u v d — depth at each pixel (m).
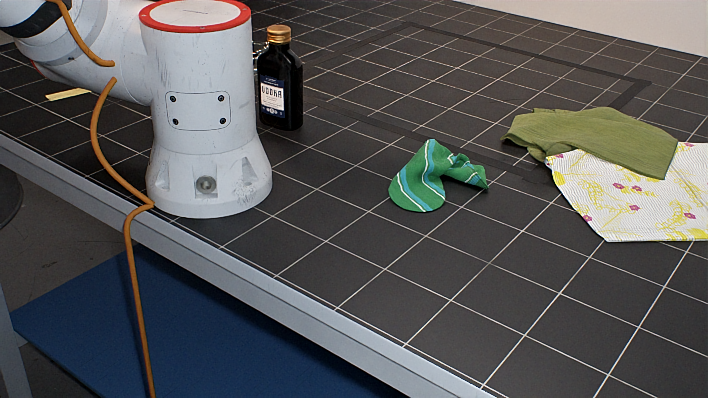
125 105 1.057
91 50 0.761
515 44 1.345
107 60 0.759
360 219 0.812
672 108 1.109
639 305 0.696
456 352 0.632
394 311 0.677
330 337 0.712
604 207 0.844
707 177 0.904
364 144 0.973
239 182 0.805
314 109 1.066
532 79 1.196
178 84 0.739
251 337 1.402
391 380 0.680
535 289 0.712
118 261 1.600
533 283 0.721
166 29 0.711
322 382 1.306
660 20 1.337
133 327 1.417
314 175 0.895
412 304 0.687
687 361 0.632
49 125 0.993
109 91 0.776
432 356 0.627
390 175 0.901
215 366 1.332
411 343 0.640
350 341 0.695
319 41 1.326
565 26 1.449
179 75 0.734
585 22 1.424
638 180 0.896
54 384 1.593
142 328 0.872
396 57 1.266
